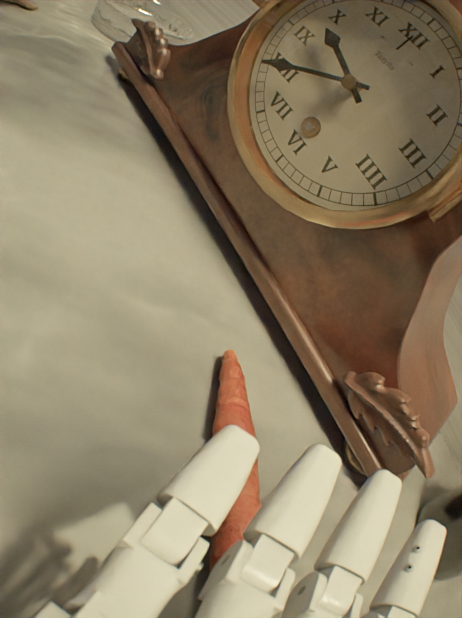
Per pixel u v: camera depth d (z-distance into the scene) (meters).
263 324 0.290
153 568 0.070
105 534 0.157
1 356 0.170
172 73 0.309
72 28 0.354
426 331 0.275
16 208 0.213
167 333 0.236
